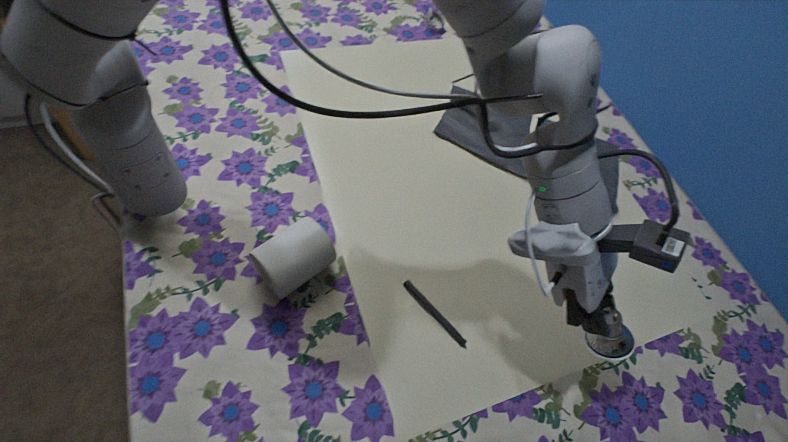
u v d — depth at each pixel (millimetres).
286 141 800
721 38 788
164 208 664
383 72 952
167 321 593
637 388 663
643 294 758
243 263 658
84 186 1477
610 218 437
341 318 639
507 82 357
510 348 660
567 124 350
